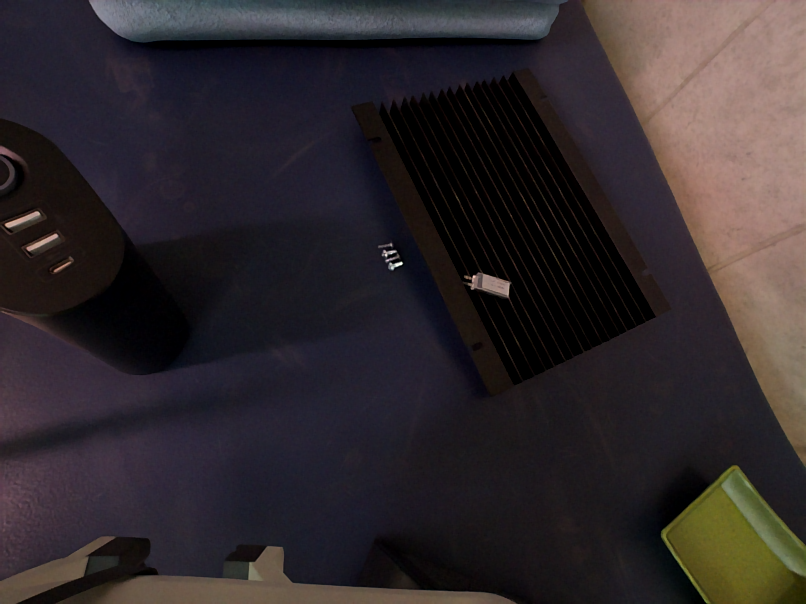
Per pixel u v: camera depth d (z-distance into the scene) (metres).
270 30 0.379
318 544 0.291
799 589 0.340
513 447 0.335
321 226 0.359
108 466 0.280
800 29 0.436
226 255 0.335
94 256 0.189
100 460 0.280
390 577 0.227
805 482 0.378
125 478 0.280
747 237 0.495
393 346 0.341
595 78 0.472
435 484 0.318
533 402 0.350
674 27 0.530
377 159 0.359
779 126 0.451
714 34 0.493
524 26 0.437
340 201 0.370
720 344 0.403
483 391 0.343
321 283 0.344
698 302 0.412
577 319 0.369
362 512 0.302
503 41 0.460
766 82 0.456
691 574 0.313
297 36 0.392
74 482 0.274
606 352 0.375
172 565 0.272
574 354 0.358
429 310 0.356
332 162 0.378
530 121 0.407
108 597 0.101
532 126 0.407
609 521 0.334
